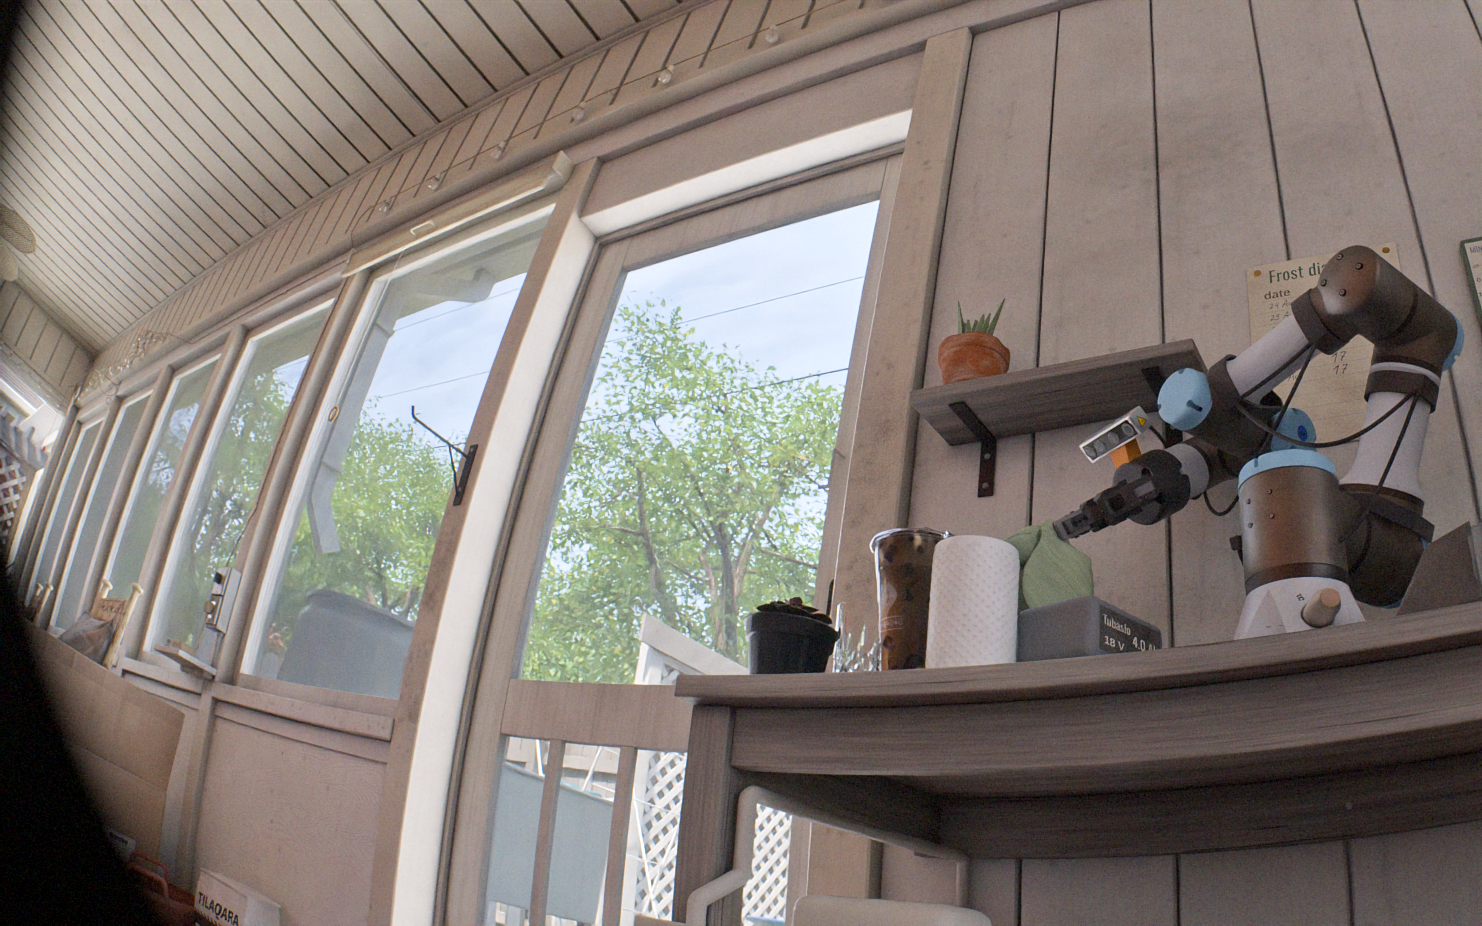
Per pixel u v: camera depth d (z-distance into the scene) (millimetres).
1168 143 1639
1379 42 1629
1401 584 937
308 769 1442
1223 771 949
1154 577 1212
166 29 2169
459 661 1539
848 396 1664
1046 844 1026
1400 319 980
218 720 1625
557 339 2016
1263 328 1370
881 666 823
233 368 2703
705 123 2174
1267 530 856
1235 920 937
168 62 2280
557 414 1905
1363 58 1618
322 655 1713
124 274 3195
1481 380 1223
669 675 1465
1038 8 1959
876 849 1089
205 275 3211
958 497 1368
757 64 2152
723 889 670
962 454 1409
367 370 2301
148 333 3231
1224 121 1629
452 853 1343
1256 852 977
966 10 2025
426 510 1854
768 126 2066
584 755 1418
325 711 1478
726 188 2086
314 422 2202
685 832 711
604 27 2460
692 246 2075
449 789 1410
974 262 1620
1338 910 911
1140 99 1724
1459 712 611
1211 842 977
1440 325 1014
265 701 1557
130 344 3427
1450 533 708
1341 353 1309
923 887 1053
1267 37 1720
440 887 1287
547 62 2537
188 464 2424
